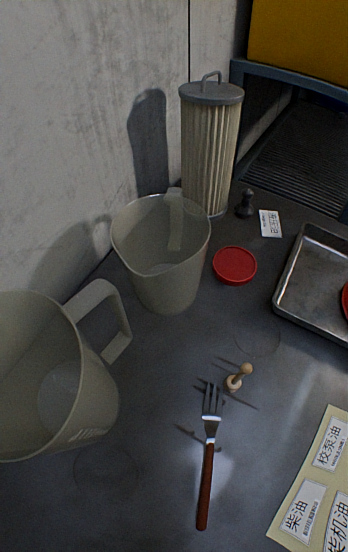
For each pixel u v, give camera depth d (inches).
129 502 9.96
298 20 15.02
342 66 15.92
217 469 10.91
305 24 15.00
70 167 12.30
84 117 11.36
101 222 16.69
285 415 12.23
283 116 49.10
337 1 13.44
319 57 16.38
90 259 17.40
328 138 41.89
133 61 11.73
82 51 8.85
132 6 9.22
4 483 9.93
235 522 9.20
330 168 35.91
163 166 20.20
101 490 10.27
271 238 18.92
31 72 7.58
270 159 36.73
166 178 21.53
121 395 13.14
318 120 46.84
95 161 13.64
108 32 9.20
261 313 15.60
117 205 17.38
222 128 13.85
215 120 13.28
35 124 9.26
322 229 17.63
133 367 13.99
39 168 10.67
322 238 18.10
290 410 12.35
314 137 41.50
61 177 12.10
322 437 11.26
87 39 8.61
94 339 14.93
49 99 9.11
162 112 16.56
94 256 17.66
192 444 11.69
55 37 7.42
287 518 8.98
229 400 12.87
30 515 9.17
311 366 13.61
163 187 21.80
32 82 7.91
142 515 9.56
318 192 32.15
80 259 16.44
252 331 14.98
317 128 44.39
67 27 7.54
